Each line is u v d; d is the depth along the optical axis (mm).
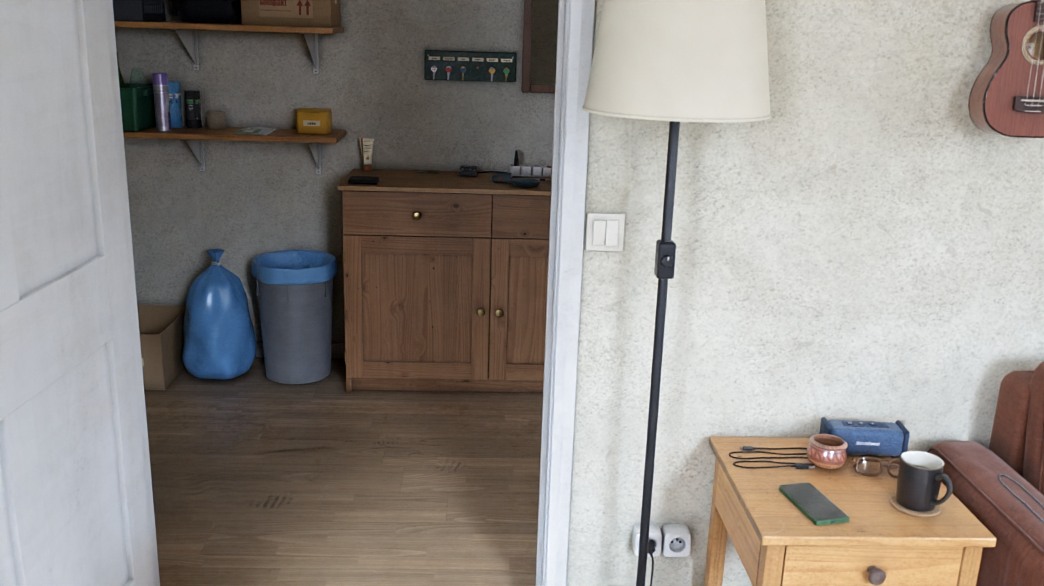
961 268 2174
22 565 1694
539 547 2378
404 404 3838
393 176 3926
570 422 2226
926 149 2096
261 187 4112
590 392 2223
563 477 2264
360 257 3768
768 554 1821
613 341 2191
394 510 3014
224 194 4114
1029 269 2181
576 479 2282
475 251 3779
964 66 2050
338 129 4057
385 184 3734
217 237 4164
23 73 1666
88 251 1935
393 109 4043
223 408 3741
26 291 1701
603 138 2063
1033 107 1951
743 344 2205
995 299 2198
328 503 3043
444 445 3483
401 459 3361
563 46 2050
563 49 2048
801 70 2040
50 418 1803
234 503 3023
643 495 2083
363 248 3759
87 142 1914
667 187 1897
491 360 3906
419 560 2741
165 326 4234
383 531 2889
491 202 3728
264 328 3981
